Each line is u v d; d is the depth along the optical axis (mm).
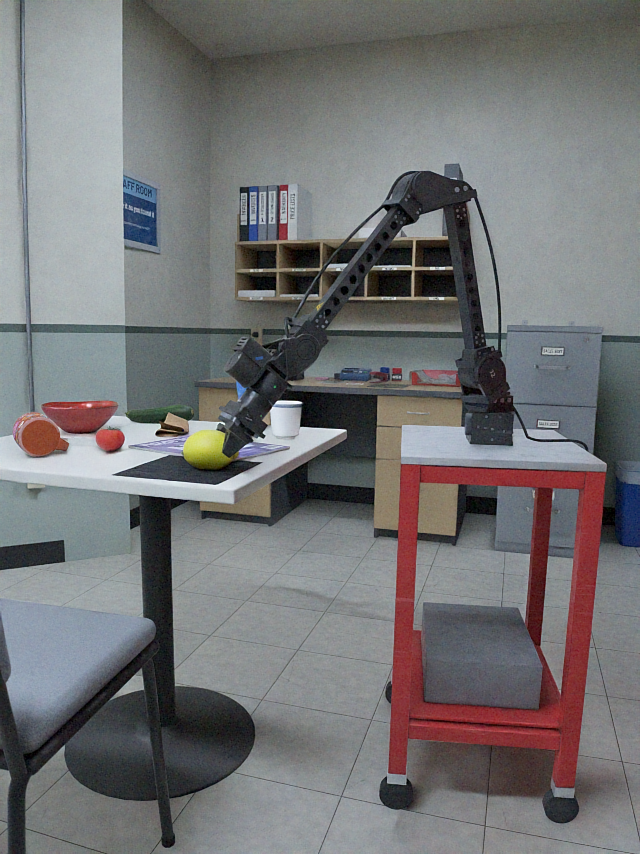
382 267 3350
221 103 3791
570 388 2828
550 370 2842
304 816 1323
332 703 1750
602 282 3330
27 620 1131
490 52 3332
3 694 763
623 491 3080
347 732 1619
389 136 3541
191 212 3681
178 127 3477
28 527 2699
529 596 1649
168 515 1488
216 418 3359
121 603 2374
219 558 2880
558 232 3359
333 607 2380
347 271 1217
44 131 2520
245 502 3376
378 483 3155
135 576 2643
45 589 2482
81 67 2547
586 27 3183
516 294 3462
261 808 1344
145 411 1746
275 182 3761
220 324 3981
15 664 978
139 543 3060
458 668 1347
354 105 3572
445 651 1385
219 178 3857
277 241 3493
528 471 1205
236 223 3864
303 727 1637
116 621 1139
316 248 3678
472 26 3292
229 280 3925
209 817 1313
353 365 3774
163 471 1154
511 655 1368
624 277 3296
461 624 1518
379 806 1355
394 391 3051
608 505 3469
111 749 1499
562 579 2683
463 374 1381
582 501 1205
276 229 3502
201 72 3676
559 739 1271
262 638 2125
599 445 3442
